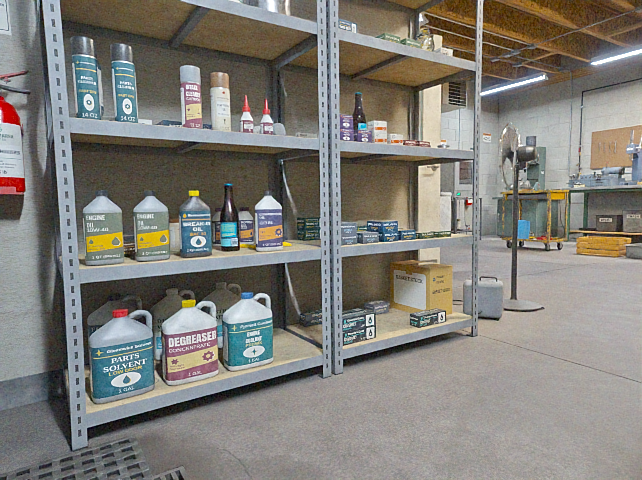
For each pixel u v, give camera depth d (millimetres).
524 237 6278
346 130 1766
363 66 2120
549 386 1639
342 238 1786
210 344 1500
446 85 6896
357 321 1854
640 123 6810
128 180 1721
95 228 1287
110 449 1248
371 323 1898
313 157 2166
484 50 6617
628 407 1477
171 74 1789
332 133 1686
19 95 1522
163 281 1816
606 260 4942
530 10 5136
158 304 1711
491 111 8672
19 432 1382
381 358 1945
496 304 2515
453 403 1507
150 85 1747
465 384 1661
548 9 5346
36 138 1554
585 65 7415
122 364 1351
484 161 8646
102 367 1323
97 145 1644
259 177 2027
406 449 1233
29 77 1535
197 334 1472
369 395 1576
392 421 1389
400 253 2547
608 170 6741
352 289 2366
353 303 2376
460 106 7104
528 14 6119
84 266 1294
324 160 1673
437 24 6045
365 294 2419
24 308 1562
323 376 1728
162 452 1244
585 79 7424
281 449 1243
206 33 1690
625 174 7006
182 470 1159
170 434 1339
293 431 1338
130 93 1318
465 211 8422
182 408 1505
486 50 6642
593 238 5686
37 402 1587
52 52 1181
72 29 1584
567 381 1683
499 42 6798
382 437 1297
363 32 2310
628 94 6922
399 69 2179
